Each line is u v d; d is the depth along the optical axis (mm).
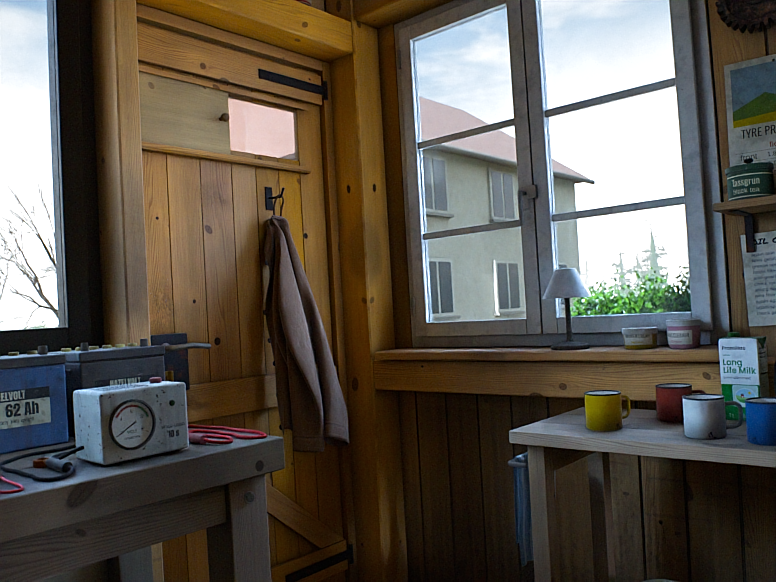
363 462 2526
